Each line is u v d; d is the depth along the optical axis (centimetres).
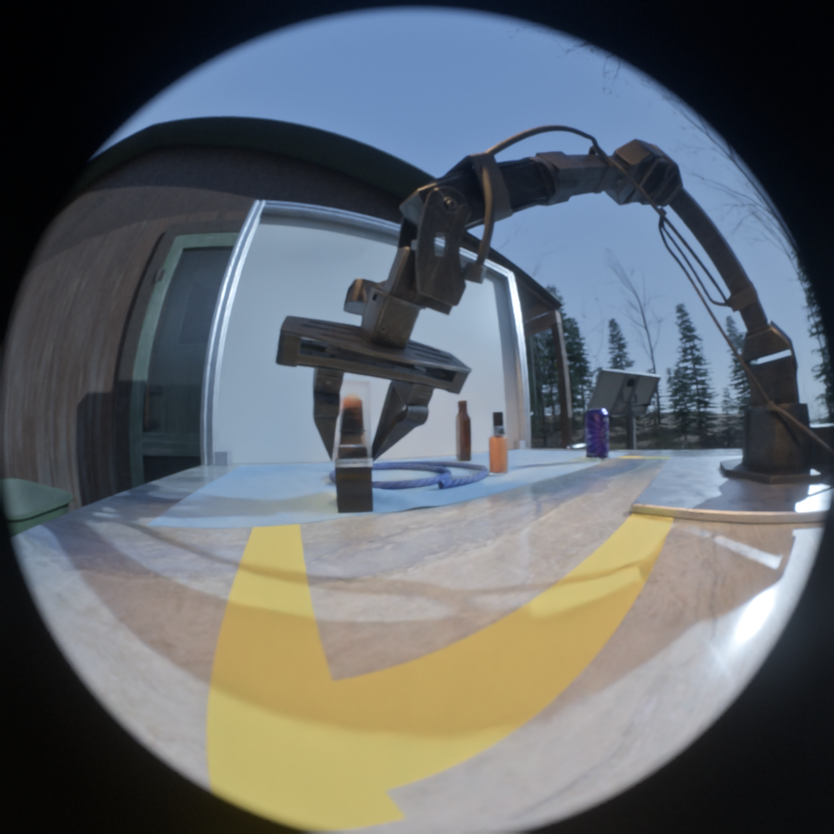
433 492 29.9
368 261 75.2
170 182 50.3
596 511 17.5
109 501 12.1
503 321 105.5
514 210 11.9
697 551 6.7
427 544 15.1
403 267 13.6
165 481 26.1
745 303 8.3
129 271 52.9
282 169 91.1
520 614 7.4
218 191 72.9
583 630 5.6
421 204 10.9
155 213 52.5
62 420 33.7
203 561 9.5
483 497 26.6
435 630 7.1
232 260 50.1
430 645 6.3
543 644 5.5
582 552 11.4
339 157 98.4
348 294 23.3
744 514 5.8
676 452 44.3
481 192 10.8
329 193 108.5
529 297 219.6
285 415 62.5
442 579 10.8
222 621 5.7
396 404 23.0
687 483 16.1
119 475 55.7
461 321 93.1
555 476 35.1
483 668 5.0
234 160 71.9
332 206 110.1
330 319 69.0
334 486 33.4
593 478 30.6
